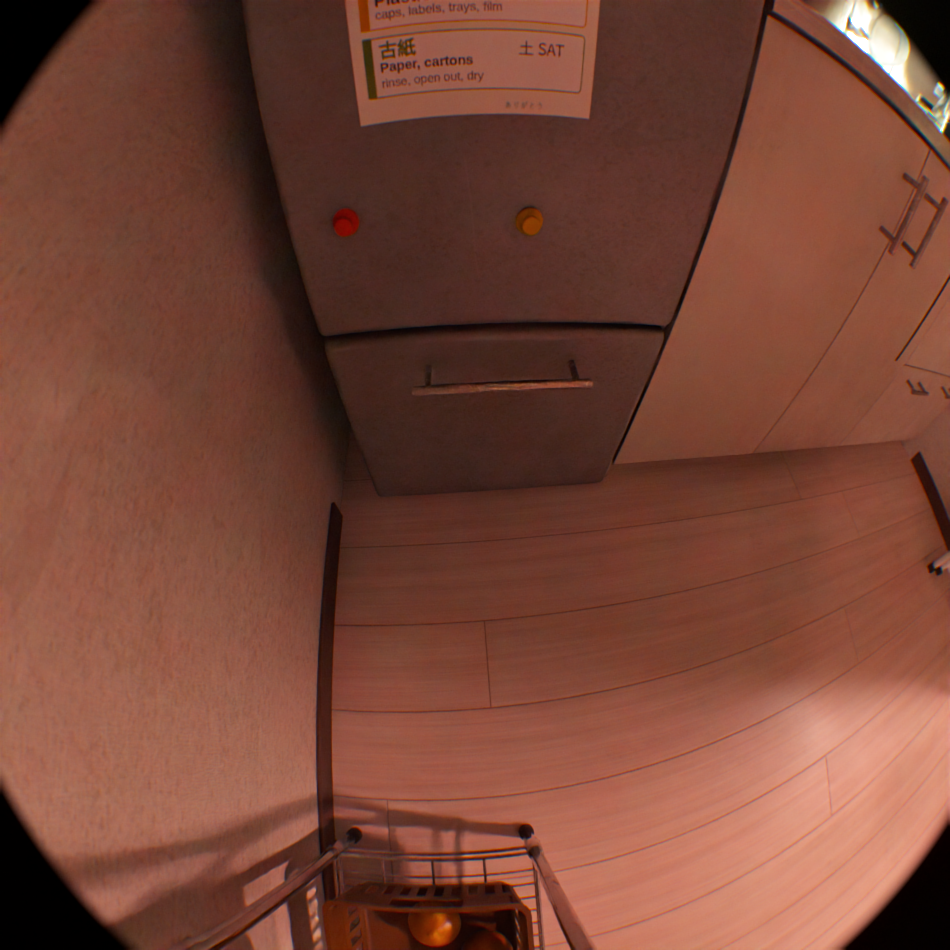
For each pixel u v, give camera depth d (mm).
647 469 861
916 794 330
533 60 230
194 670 268
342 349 466
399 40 208
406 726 577
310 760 468
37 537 122
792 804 439
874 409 690
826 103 215
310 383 647
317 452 675
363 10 182
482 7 192
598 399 582
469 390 484
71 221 130
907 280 377
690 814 473
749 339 517
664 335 527
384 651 645
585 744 562
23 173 75
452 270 397
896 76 347
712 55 206
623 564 741
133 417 226
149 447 246
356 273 385
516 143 293
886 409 694
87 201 140
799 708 548
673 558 746
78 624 146
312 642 568
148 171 197
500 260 392
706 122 262
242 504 404
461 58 227
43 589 121
